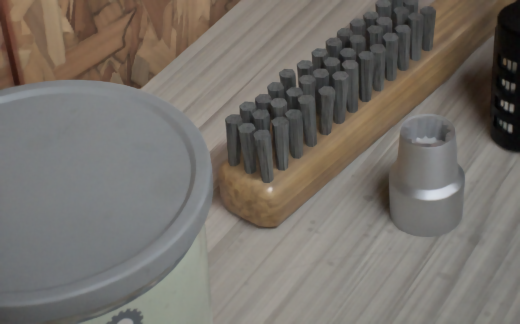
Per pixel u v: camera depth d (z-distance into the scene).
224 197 0.518
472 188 0.528
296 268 0.496
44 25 0.559
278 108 0.505
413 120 0.498
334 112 0.530
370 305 0.478
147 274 0.385
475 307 0.474
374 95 0.546
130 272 0.380
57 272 0.383
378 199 0.526
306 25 0.636
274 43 0.625
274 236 0.511
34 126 0.444
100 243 0.393
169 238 0.390
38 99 0.457
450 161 0.491
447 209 0.499
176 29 0.655
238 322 0.474
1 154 0.432
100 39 0.599
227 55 0.619
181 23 0.657
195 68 0.611
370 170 0.542
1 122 0.447
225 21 0.644
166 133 0.436
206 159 0.420
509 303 0.474
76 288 0.375
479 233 0.506
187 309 0.420
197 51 0.623
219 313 0.479
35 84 0.461
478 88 0.585
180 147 0.429
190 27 0.666
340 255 0.500
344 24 0.635
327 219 0.518
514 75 0.522
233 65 0.612
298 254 0.502
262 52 0.619
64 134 0.439
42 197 0.412
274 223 0.510
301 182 0.513
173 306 0.411
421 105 0.577
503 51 0.520
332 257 0.500
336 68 0.530
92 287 0.375
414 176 0.493
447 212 0.500
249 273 0.495
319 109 0.519
